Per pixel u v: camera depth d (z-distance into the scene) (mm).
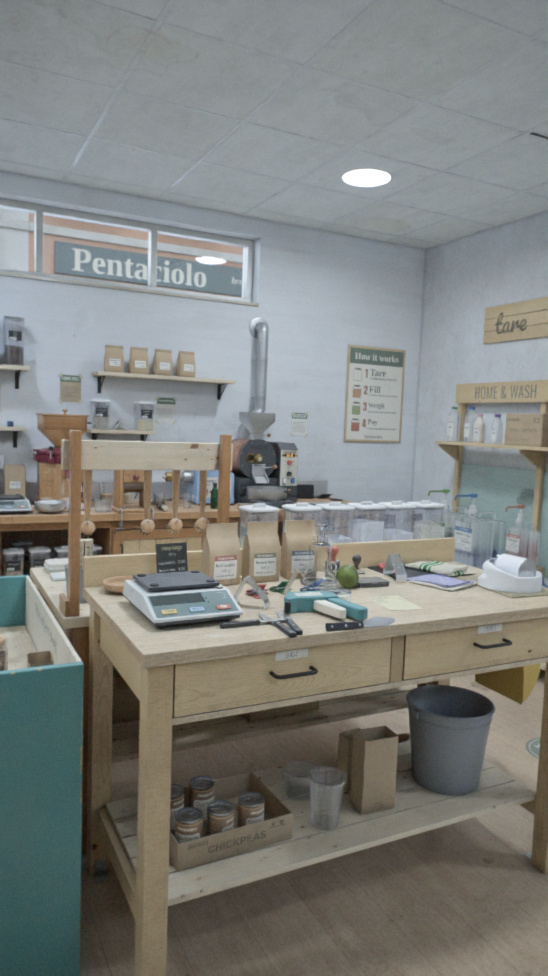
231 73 2852
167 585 1776
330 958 1816
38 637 2234
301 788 2219
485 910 2020
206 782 2019
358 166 3820
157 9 2426
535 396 4464
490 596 2134
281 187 4209
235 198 4451
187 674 1577
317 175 3982
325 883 2112
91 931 1878
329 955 1826
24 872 1633
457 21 2428
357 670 1790
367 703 2738
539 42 2536
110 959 1784
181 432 4777
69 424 4021
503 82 2840
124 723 2476
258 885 2091
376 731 2161
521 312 4634
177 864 1784
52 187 4249
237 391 4933
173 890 1716
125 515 3946
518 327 4658
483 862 2244
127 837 1933
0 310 4187
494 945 1884
